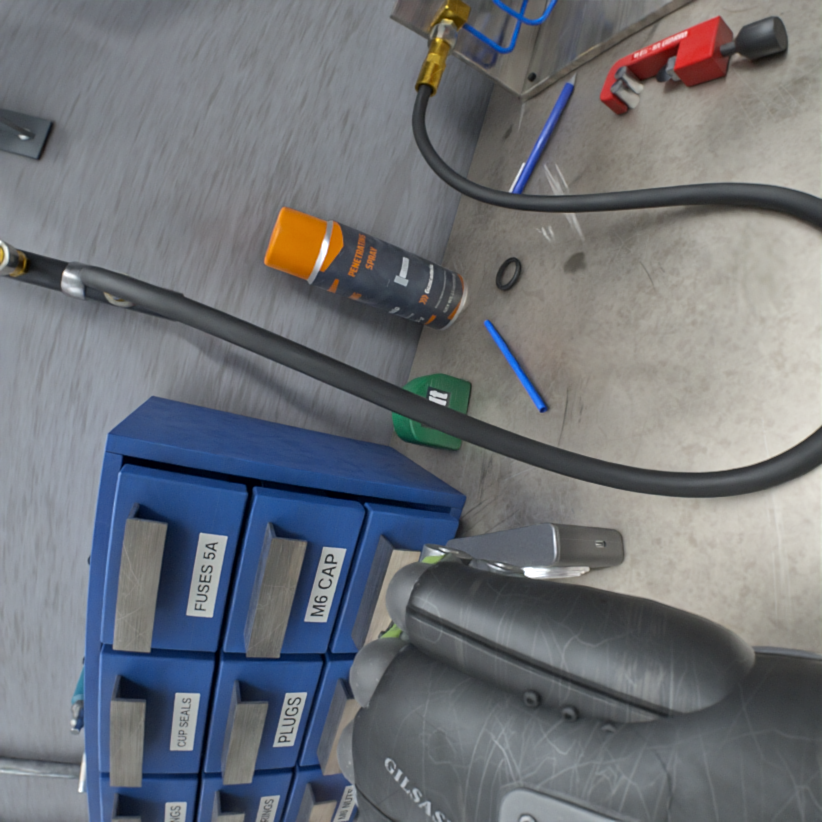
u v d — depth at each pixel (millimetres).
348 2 383
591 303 268
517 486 295
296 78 383
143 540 205
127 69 315
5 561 348
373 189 444
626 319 240
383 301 401
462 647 69
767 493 152
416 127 324
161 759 252
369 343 478
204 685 258
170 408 345
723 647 51
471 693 66
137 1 299
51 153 305
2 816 364
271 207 404
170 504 230
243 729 251
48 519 364
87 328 353
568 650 59
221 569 250
